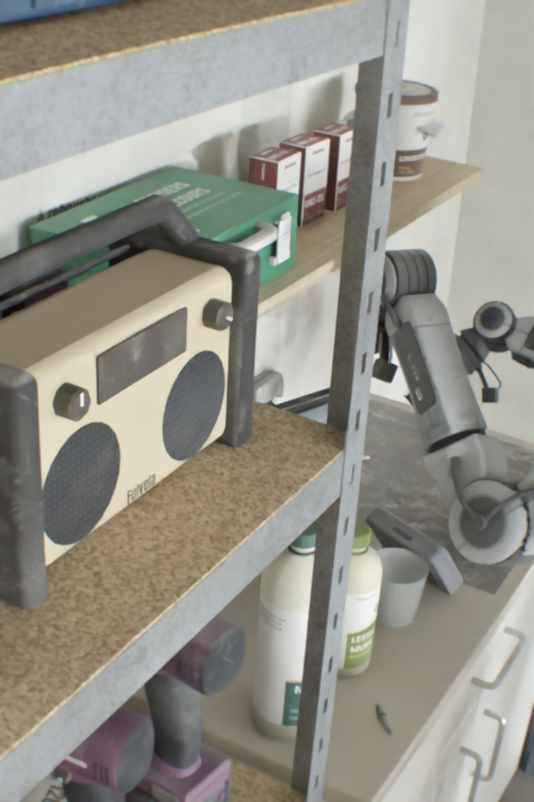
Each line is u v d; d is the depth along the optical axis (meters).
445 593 1.539
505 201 2.314
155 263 0.836
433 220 2.253
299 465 0.891
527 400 2.461
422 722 1.316
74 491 0.736
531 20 2.140
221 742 1.284
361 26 0.729
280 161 1.358
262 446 0.914
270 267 1.293
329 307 1.931
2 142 0.470
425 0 1.921
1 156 0.472
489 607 1.516
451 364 1.301
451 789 1.660
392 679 1.380
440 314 1.321
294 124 1.640
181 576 0.757
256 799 1.133
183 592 0.742
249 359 0.873
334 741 1.282
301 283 1.317
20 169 0.485
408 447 1.880
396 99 0.805
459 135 2.250
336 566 0.971
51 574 0.750
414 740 1.291
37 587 0.708
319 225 1.481
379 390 2.255
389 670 1.395
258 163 1.369
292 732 1.265
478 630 1.472
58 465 0.712
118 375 0.738
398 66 0.792
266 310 1.259
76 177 1.241
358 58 0.738
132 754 0.865
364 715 1.322
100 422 0.740
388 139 0.813
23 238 1.193
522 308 2.386
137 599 0.733
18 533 0.683
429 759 1.459
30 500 0.676
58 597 0.729
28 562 0.694
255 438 0.924
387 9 0.754
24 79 0.472
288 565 1.180
